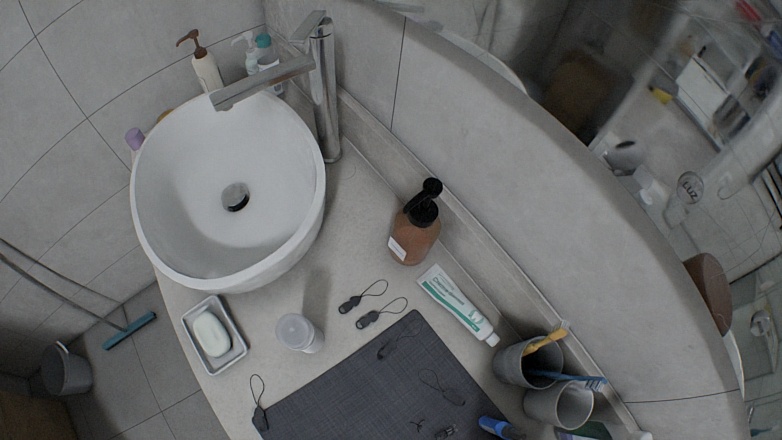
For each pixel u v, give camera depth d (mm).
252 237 468
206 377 368
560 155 241
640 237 196
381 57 390
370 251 490
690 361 163
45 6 219
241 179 525
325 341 415
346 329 426
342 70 504
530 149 270
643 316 217
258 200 504
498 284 411
